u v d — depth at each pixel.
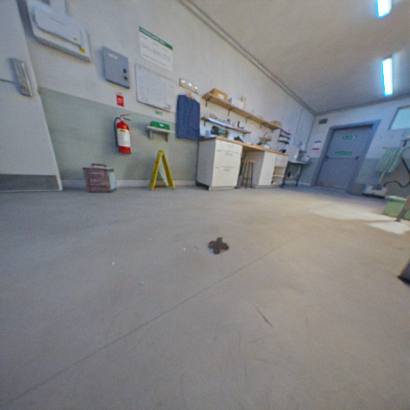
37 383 0.256
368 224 1.339
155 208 1.210
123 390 0.257
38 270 0.490
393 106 3.206
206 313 0.403
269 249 0.758
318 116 4.440
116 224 0.866
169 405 0.246
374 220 1.491
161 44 1.673
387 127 3.303
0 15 0.987
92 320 0.360
